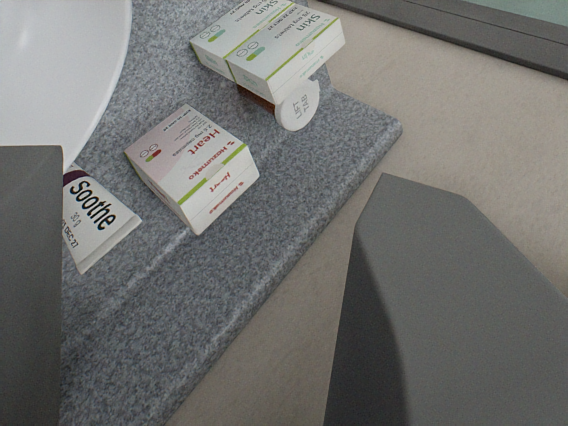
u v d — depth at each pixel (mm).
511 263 58
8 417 62
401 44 637
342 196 450
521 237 397
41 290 73
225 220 448
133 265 411
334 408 59
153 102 389
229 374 361
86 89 287
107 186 375
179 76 402
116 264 398
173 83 399
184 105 410
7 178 63
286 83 348
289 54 352
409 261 53
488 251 60
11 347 62
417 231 61
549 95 512
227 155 351
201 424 339
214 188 341
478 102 526
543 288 53
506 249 61
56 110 282
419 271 52
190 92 414
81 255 267
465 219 68
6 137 266
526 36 579
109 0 273
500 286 52
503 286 52
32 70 293
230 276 402
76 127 275
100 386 354
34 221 67
